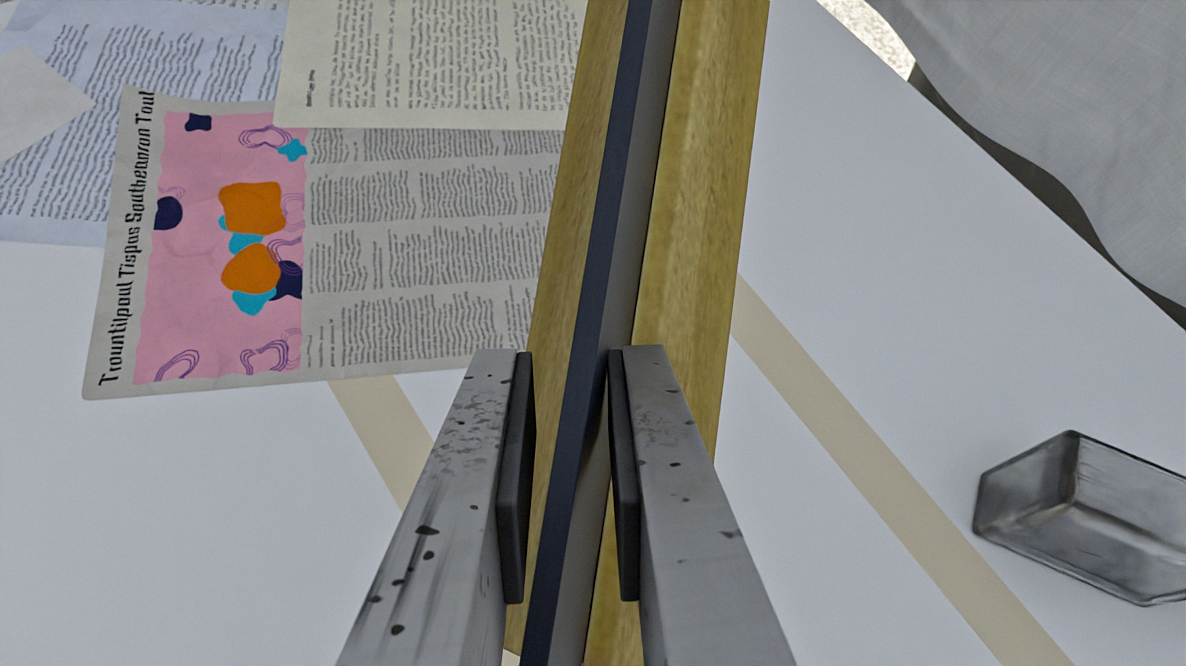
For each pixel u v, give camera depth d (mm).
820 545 400
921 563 401
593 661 135
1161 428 453
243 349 421
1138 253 494
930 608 390
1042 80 502
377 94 514
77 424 393
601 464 115
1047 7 475
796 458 422
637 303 148
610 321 96
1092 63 476
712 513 65
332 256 452
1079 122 506
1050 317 483
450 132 506
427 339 434
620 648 135
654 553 61
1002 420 445
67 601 354
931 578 397
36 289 426
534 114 520
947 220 513
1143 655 389
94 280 432
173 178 467
